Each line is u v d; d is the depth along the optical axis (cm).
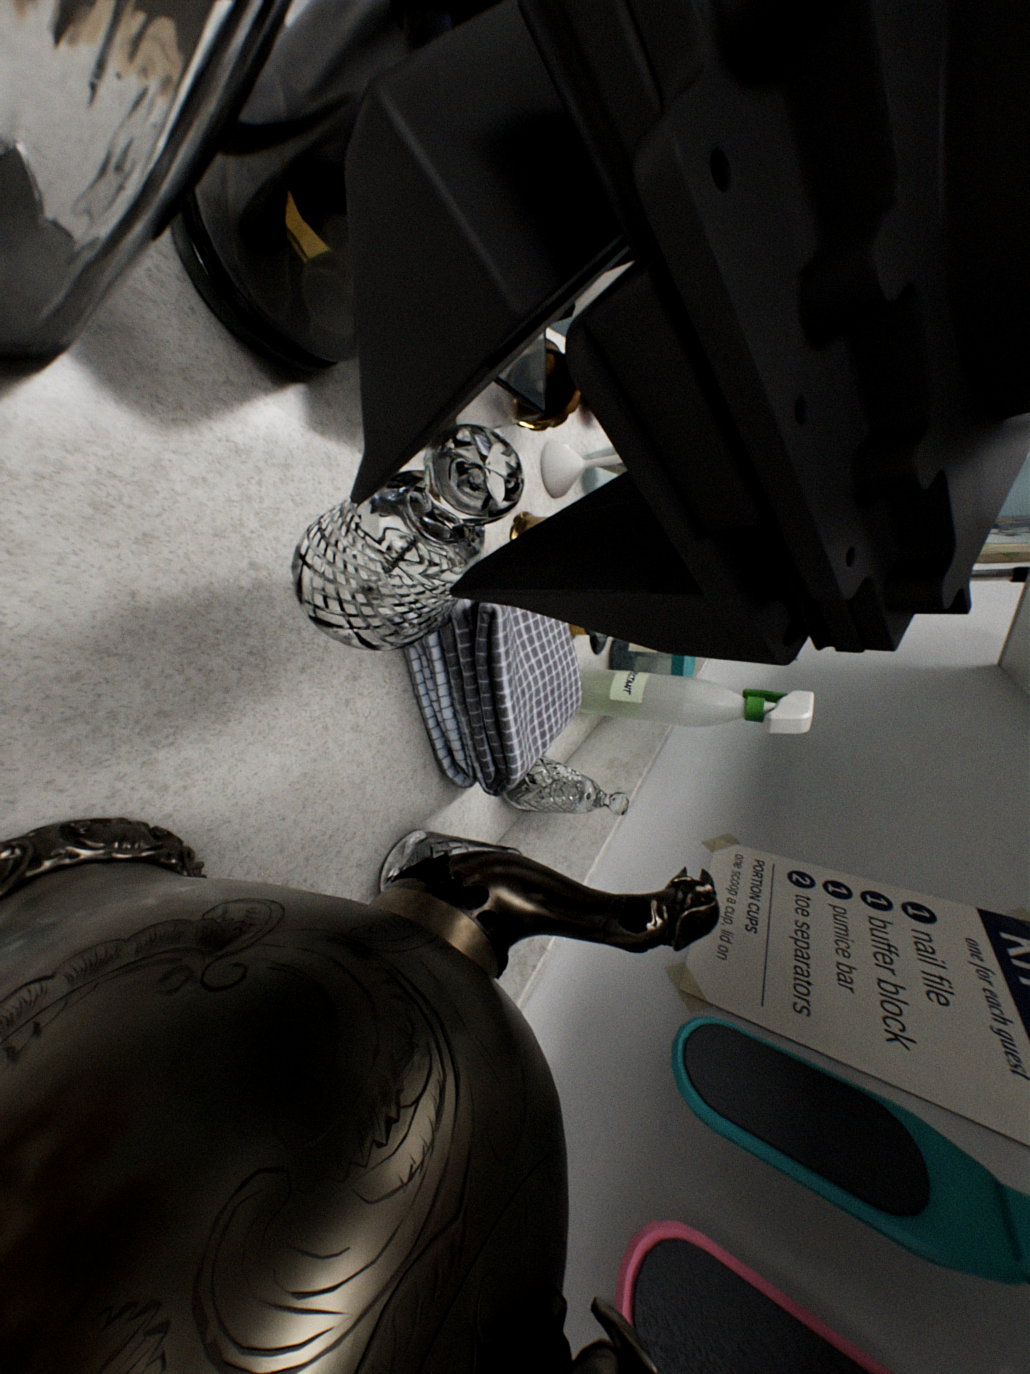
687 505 5.4
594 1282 19.8
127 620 17.9
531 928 15.4
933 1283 18.8
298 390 22.8
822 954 32.1
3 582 15.0
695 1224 21.0
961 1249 17.0
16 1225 5.2
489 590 10.9
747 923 35.1
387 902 14.4
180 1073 6.5
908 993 29.1
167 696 19.4
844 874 38.3
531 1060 9.4
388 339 5.6
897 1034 27.0
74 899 12.9
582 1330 18.7
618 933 14.5
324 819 27.0
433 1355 5.4
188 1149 5.8
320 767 26.4
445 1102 7.2
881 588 5.7
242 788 22.6
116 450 17.1
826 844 41.9
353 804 28.8
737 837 44.1
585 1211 21.8
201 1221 5.3
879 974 30.4
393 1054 7.4
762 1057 23.0
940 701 64.8
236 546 21.1
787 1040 27.6
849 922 34.2
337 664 26.6
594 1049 28.3
